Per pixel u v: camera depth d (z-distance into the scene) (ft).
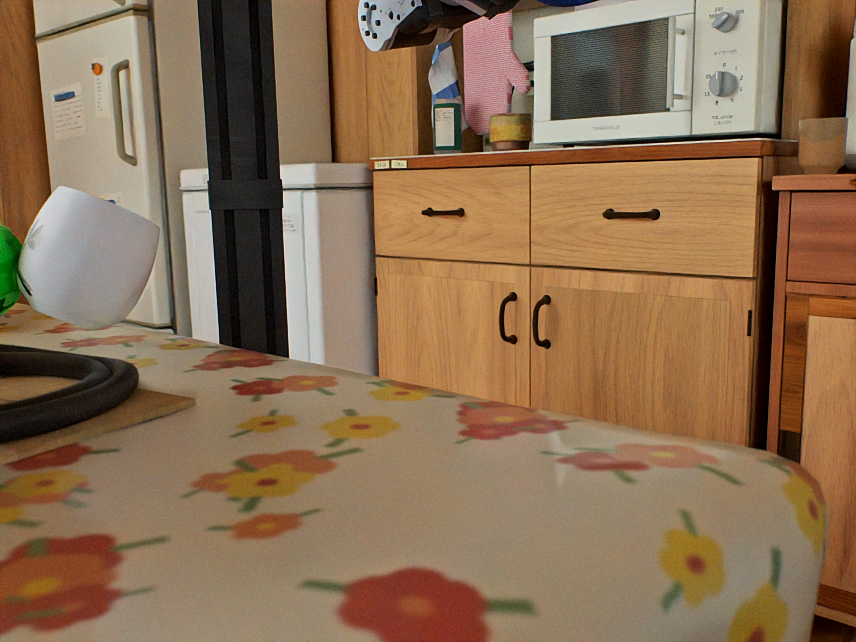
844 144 4.277
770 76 4.640
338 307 6.386
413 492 0.871
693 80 4.754
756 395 4.700
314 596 0.618
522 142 5.722
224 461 1.010
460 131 6.063
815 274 4.323
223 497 0.892
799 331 4.437
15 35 8.321
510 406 1.221
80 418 1.125
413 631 0.567
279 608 0.604
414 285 6.227
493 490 0.838
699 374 4.783
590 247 5.159
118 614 0.635
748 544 0.781
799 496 0.882
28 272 1.576
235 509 0.857
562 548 0.697
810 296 4.364
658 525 0.759
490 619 0.591
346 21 8.450
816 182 4.220
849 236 4.187
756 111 4.553
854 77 4.694
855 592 4.445
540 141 5.507
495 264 5.711
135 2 7.032
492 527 0.729
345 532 0.760
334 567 0.672
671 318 4.853
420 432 1.104
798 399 4.491
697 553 0.742
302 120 8.450
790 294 4.432
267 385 1.380
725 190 4.535
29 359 1.420
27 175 8.541
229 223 2.365
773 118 4.734
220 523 0.821
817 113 4.975
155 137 7.287
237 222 2.339
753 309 4.556
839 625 4.890
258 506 0.863
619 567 0.690
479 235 5.743
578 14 5.187
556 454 0.972
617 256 5.040
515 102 7.121
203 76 2.257
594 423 1.122
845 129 4.260
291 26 8.234
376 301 6.681
